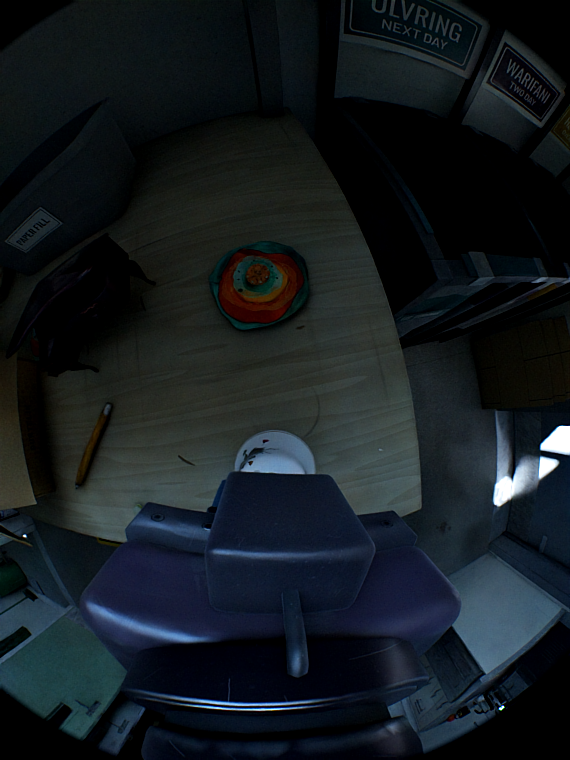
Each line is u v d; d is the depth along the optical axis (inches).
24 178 7.26
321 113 11.04
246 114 10.99
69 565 43.29
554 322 19.59
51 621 26.61
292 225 9.46
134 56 3.92
